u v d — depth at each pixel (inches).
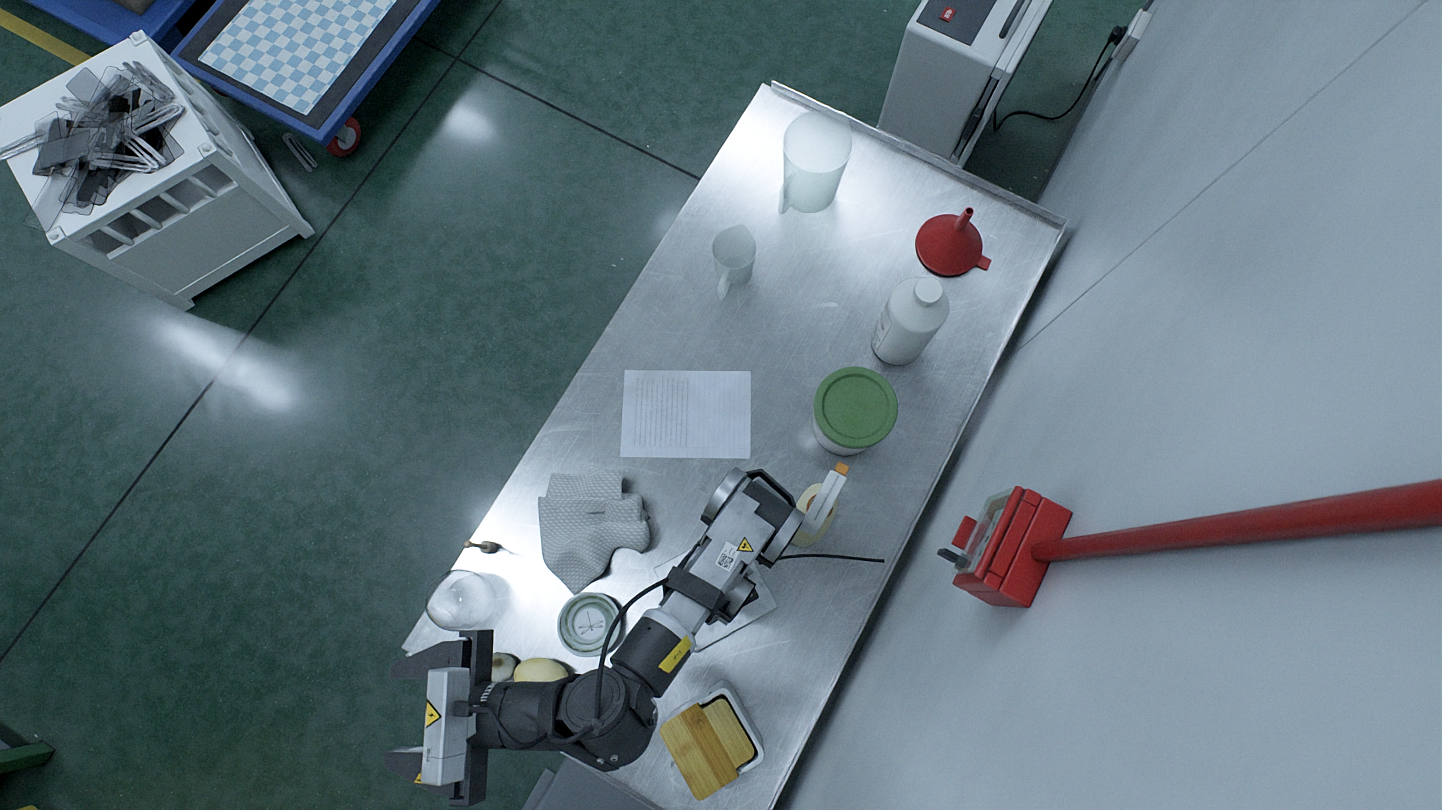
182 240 78.08
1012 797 18.78
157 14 89.48
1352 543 12.36
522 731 25.81
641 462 48.67
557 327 85.18
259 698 75.83
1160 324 26.36
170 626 77.63
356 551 79.30
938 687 28.78
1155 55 59.05
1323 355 15.94
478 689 27.17
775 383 49.87
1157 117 45.68
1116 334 30.65
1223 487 16.97
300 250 87.83
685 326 50.91
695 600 28.07
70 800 73.70
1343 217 18.16
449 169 90.22
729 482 31.16
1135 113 53.88
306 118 83.47
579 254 87.34
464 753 25.40
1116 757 15.49
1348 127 20.42
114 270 75.85
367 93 85.64
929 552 42.90
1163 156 38.97
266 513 80.37
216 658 76.81
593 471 48.34
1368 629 11.16
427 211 88.89
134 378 84.21
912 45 69.31
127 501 80.84
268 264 87.43
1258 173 24.97
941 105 74.33
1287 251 20.03
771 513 30.89
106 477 81.50
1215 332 21.68
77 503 80.84
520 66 93.63
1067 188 67.35
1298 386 16.22
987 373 49.78
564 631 45.58
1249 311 20.32
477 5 95.91
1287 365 17.08
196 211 76.04
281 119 83.59
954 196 53.07
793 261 51.99
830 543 47.29
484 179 89.84
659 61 93.60
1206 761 12.94
